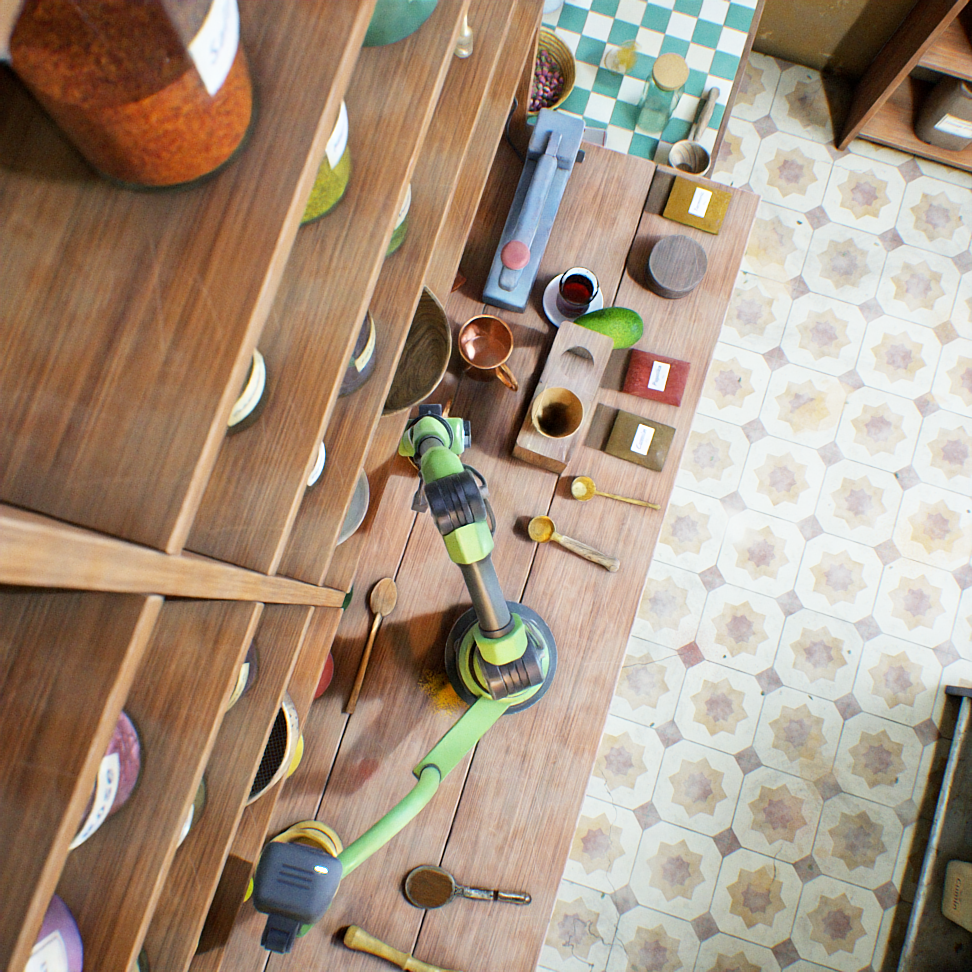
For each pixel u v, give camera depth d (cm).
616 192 163.4
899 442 245.3
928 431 245.8
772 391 246.2
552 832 149.4
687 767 233.3
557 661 152.8
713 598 238.8
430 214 98.1
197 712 66.8
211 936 112.2
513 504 155.9
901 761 234.9
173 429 45.1
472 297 160.4
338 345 70.4
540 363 159.2
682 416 158.6
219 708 66.9
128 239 46.2
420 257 97.5
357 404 95.3
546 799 150.0
